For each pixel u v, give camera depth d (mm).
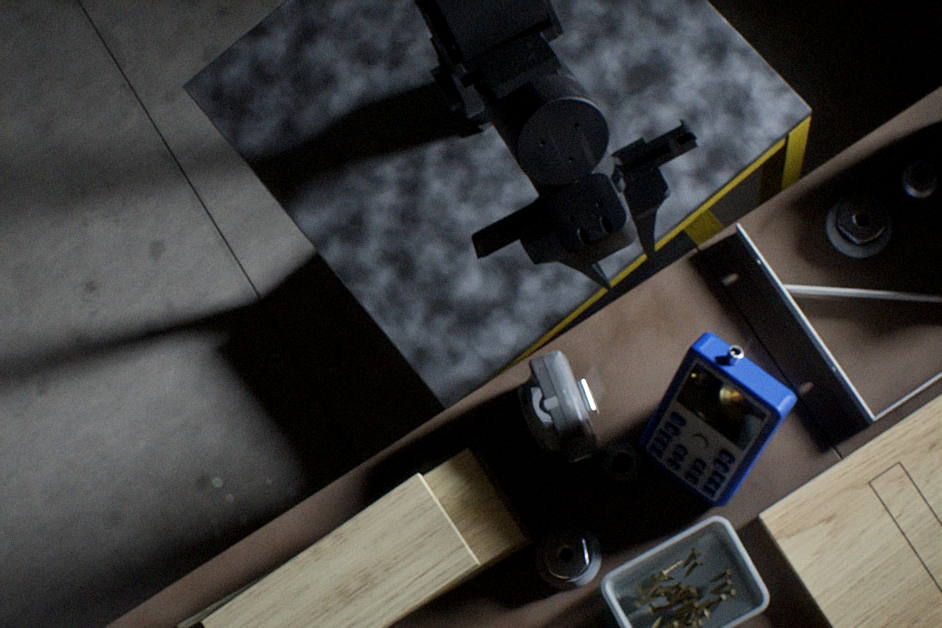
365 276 1537
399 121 1559
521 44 1043
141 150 2518
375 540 1339
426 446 1402
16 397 2486
